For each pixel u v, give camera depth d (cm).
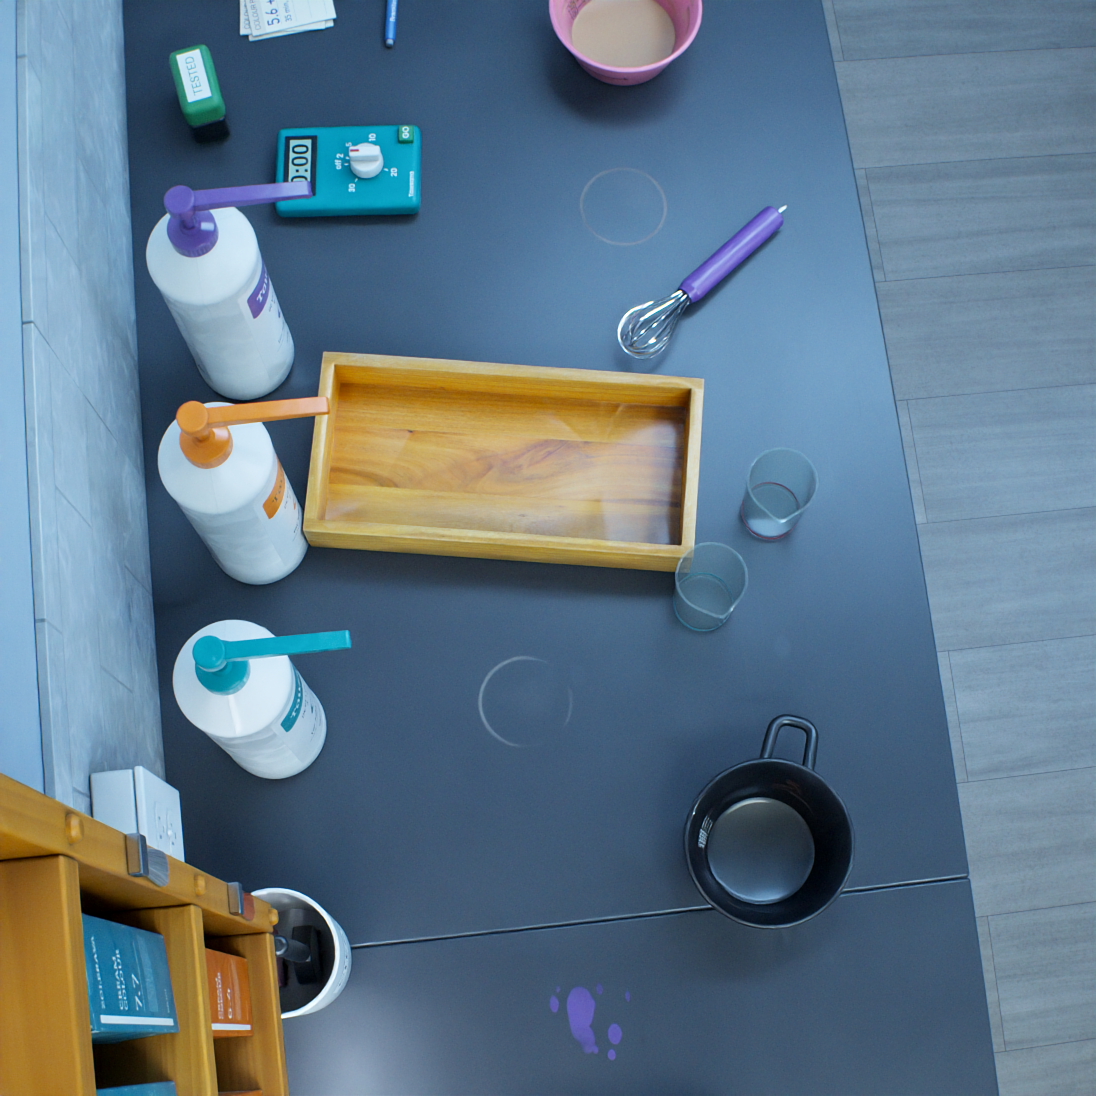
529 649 141.9
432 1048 136.2
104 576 125.6
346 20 152.4
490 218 148.8
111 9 147.3
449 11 152.5
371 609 142.6
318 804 139.7
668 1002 136.8
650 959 137.4
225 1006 90.7
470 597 142.7
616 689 141.3
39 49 118.8
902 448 144.9
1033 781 232.4
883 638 141.9
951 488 239.8
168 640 142.2
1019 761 232.9
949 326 244.2
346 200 146.6
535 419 144.3
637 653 141.8
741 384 145.9
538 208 148.9
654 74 148.9
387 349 146.6
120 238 143.4
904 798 139.5
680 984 137.0
